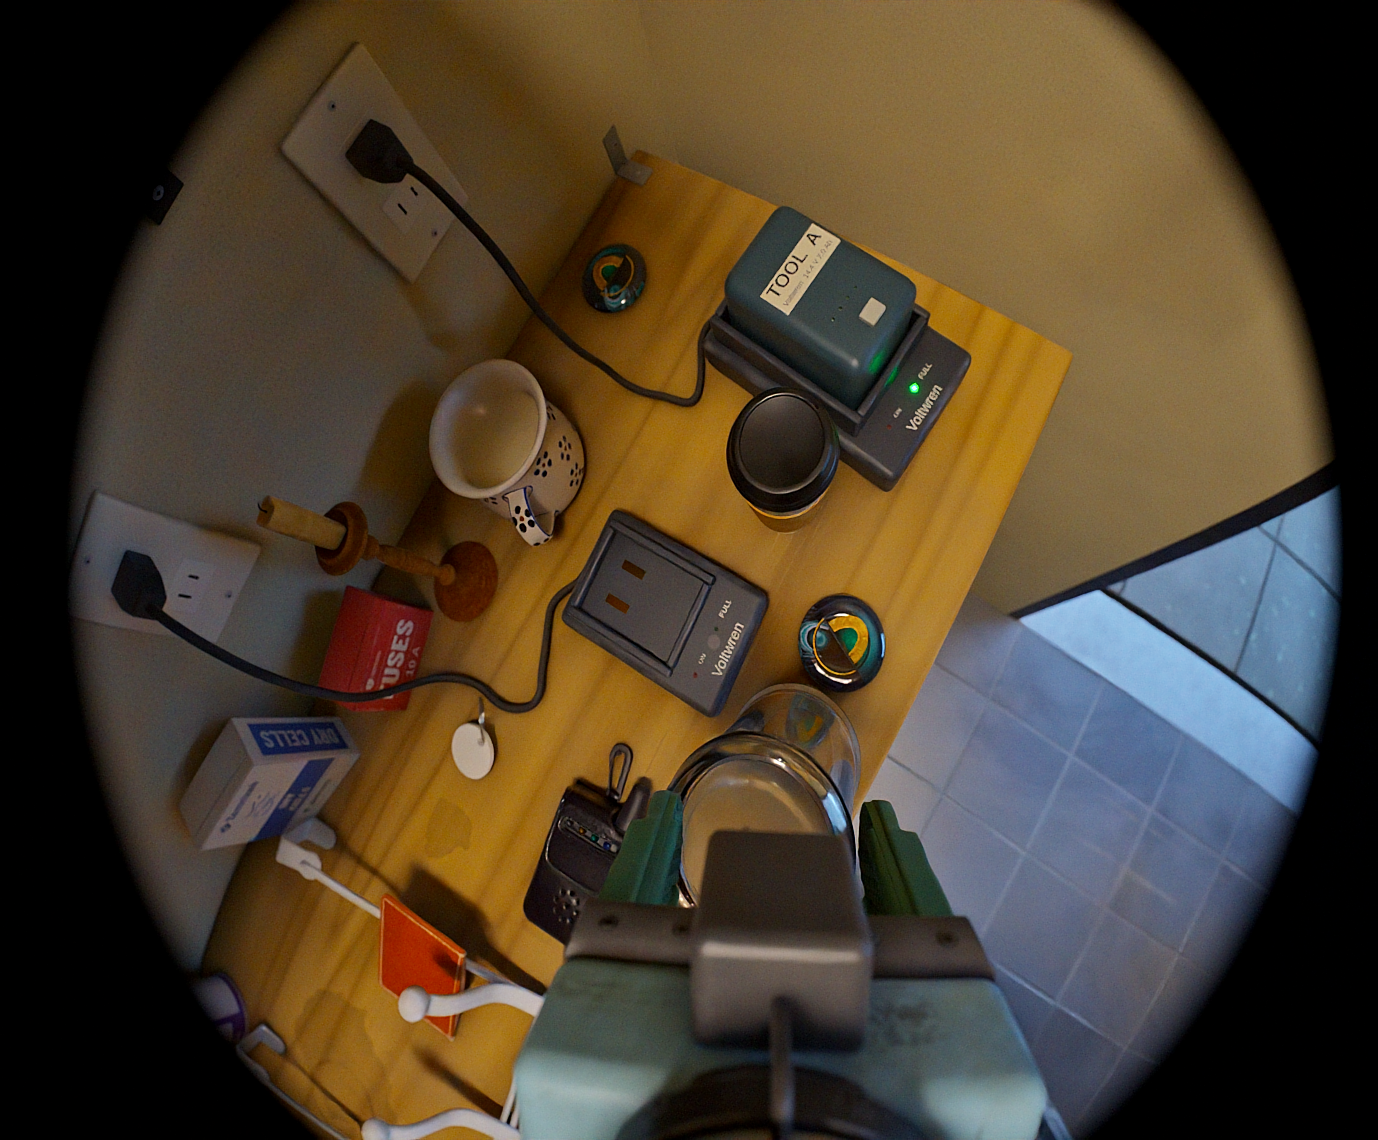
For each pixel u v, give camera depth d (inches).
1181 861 39.35
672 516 16.96
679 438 17.38
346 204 11.89
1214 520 20.00
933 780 44.37
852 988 3.50
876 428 15.00
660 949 4.67
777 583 16.00
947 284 19.52
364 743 17.49
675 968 4.51
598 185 19.33
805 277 13.68
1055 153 12.96
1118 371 17.59
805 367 14.49
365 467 16.25
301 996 16.31
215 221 9.75
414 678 17.47
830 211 20.00
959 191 15.89
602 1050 3.63
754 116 18.14
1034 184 14.11
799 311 13.55
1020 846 42.16
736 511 16.61
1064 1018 38.94
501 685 16.97
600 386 18.24
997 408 15.74
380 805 17.00
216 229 9.85
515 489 15.01
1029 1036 39.21
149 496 10.88
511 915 15.63
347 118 10.91
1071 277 15.84
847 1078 3.34
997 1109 3.12
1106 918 39.81
